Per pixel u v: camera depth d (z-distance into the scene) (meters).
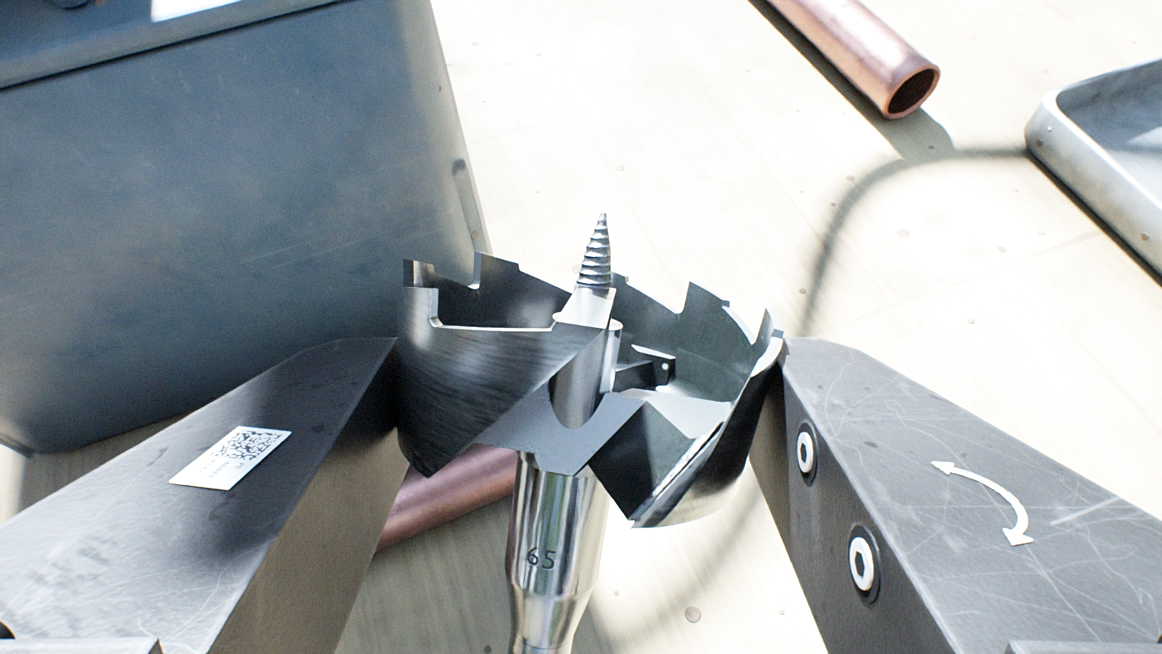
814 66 0.348
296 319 0.238
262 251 0.209
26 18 0.150
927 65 0.301
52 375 0.219
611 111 0.339
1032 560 0.068
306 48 0.163
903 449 0.086
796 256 0.285
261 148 0.180
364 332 0.257
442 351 0.095
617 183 0.313
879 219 0.293
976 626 0.060
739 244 0.291
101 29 0.146
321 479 0.084
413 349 0.101
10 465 0.256
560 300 0.148
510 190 0.315
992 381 0.250
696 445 0.100
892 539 0.070
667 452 0.103
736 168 0.314
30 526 0.074
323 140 0.185
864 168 0.309
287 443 0.088
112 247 0.189
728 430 0.098
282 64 0.164
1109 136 0.305
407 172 0.204
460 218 0.230
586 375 0.115
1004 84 0.333
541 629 0.125
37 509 0.077
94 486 0.081
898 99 0.329
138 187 0.177
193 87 0.161
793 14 0.349
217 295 0.217
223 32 0.155
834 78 0.342
